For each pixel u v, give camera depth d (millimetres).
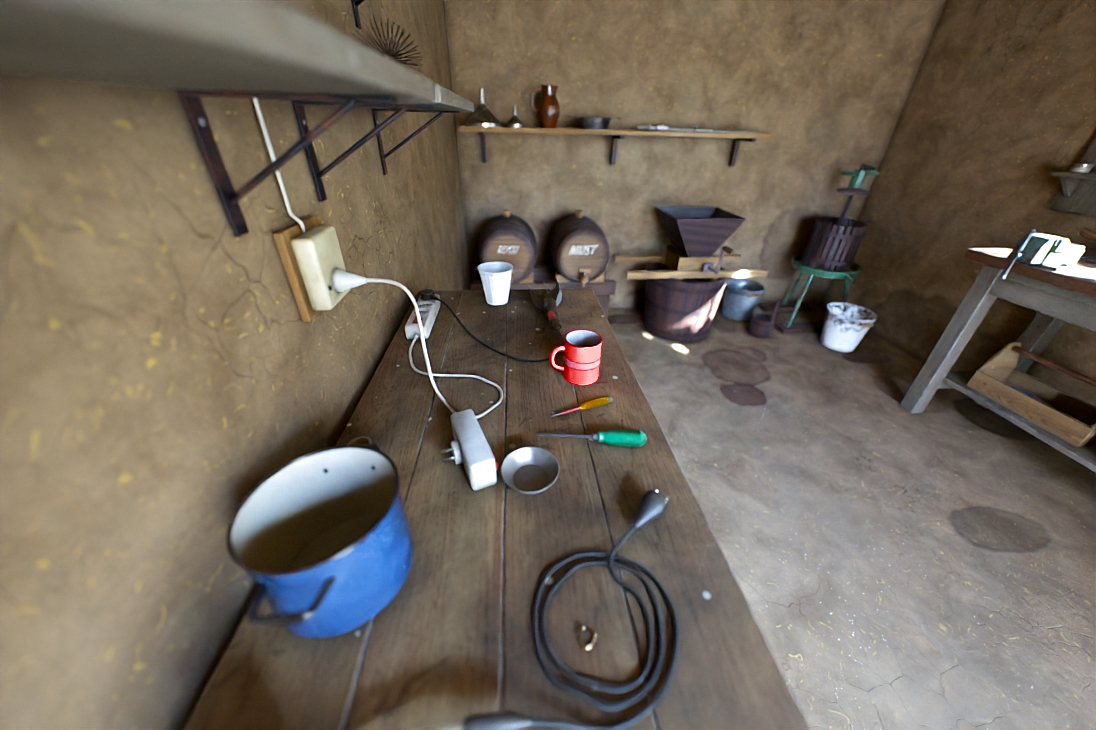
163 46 140
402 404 752
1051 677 1060
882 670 1065
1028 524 1475
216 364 430
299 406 590
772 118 2553
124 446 327
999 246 2105
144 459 344
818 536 1412
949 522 1475
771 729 357
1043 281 1477
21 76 266
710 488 1588
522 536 518
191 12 117
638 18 2216
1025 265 1527
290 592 360
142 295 347
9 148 259
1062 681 1053
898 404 2107
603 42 2255
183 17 114
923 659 1089
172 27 111
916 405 2014
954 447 1828
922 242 2502
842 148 2693
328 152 712
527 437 681
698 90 2427
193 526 393
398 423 704
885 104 2579
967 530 1447
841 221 2596
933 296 2445
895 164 2660
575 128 2463
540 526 531
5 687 248
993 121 2113
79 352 296
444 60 2067
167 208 376
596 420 724
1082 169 1722
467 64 2243
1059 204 1853
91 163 309
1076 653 1110
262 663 391
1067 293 1454
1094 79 1744
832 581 1272
